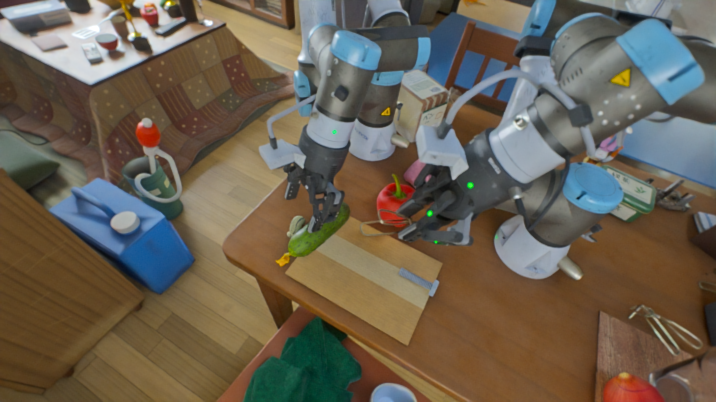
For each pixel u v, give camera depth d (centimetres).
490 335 52.2
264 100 196.0
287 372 67.1
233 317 116.8
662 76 21.5
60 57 141.4
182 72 164.2
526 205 49.4
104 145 140.0
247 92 198.6
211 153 166.7
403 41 46.6
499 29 249.3
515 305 55.9
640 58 21.8
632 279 61.7
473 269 59.5
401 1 203.9
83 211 102.3
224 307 118.7
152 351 107.4
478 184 31.3
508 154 29.2
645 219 72.1
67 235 77.7
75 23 160.7
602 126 24.7
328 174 47.0
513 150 28.8
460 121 88.2
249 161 166.0
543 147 27.3
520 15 335.2
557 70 30.4
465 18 256.1
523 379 48.5
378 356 113.6
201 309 117.4
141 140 103.5
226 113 184.6
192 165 159.9
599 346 52.6
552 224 51.2
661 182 80.7
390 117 69.0
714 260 66.7
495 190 31.0
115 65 141.9
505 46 106.1
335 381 67.8
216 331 113.3
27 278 73.9
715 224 70.6
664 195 74.5
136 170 126.4
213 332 113.0
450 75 119.0
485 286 57.6
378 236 61.4
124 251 95.7
